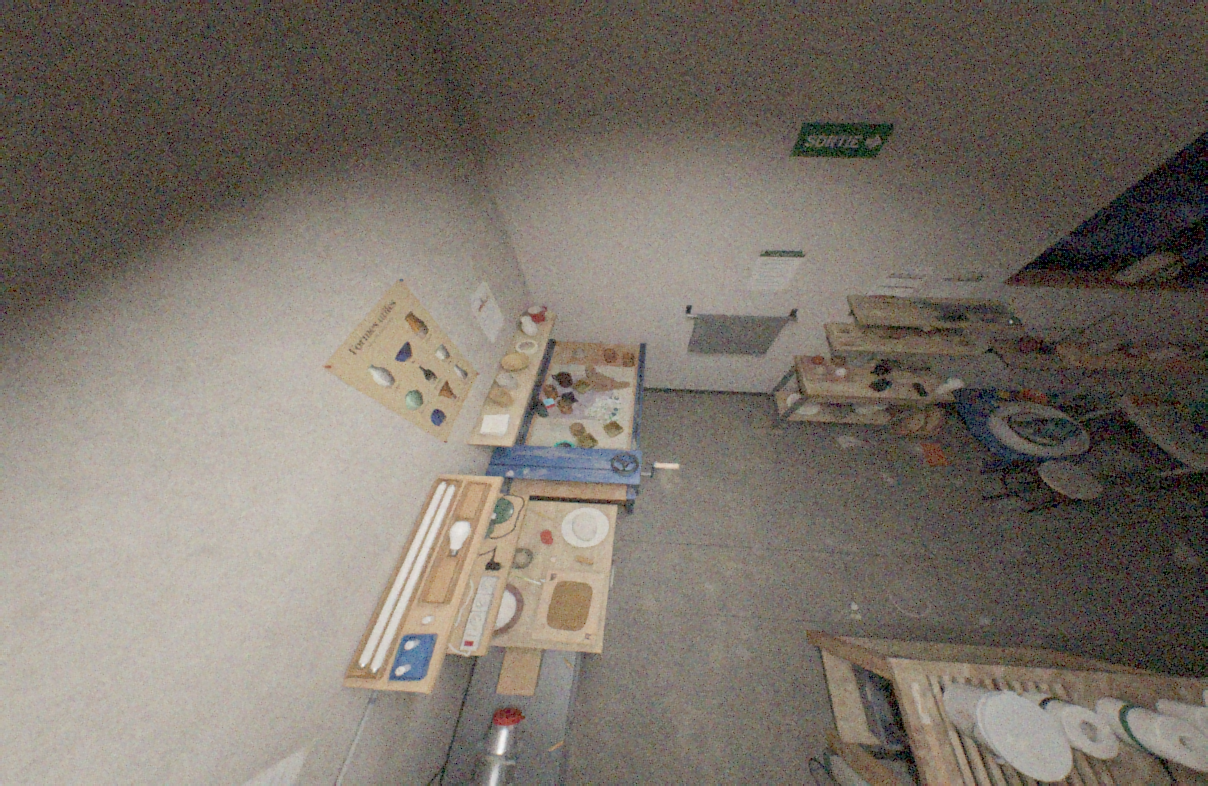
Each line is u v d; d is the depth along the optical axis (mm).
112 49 439
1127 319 1983
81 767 459
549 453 1661
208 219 546
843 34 995
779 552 2294
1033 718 1090
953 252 1639
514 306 1819
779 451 2769
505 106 1201
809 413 2757
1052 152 1238
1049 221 1474
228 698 626
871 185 1377
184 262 522
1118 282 1756
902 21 966
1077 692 1269
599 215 1563
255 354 627
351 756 907
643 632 2017
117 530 475
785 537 2354
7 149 374
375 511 949
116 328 460
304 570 754
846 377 2332
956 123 1175
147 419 496
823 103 1145
